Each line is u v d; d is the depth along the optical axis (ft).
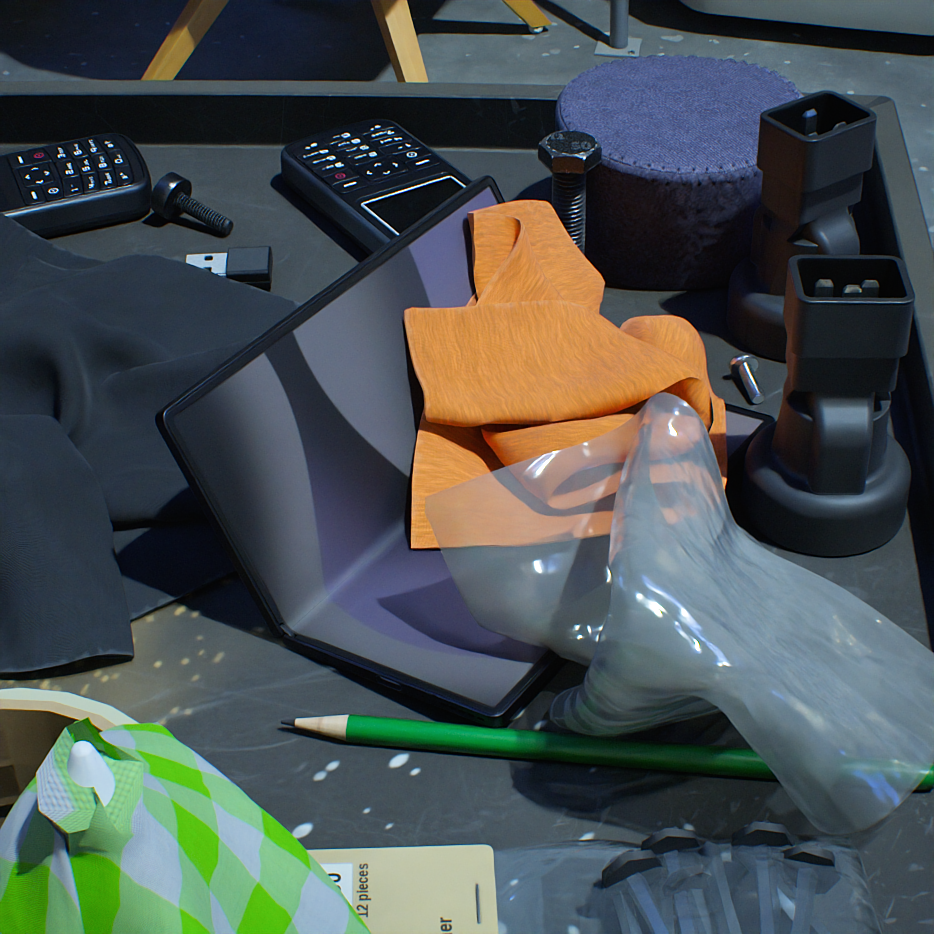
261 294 2.175
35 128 2.501
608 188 2.123
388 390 1.848
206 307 2.156
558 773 1.597
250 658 1.715
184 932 1.137
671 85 2.213
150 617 1.761
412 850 1.525
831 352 1.715
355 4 8.956
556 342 1.937
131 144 2.406
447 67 8.380
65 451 1.842
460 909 1.475
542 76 8.294
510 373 1.901
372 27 8.739
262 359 1.741
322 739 1.633
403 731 1.612
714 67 2.252
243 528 1.703
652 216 2.119
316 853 1.523
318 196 2.313
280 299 2.172
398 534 1.833
